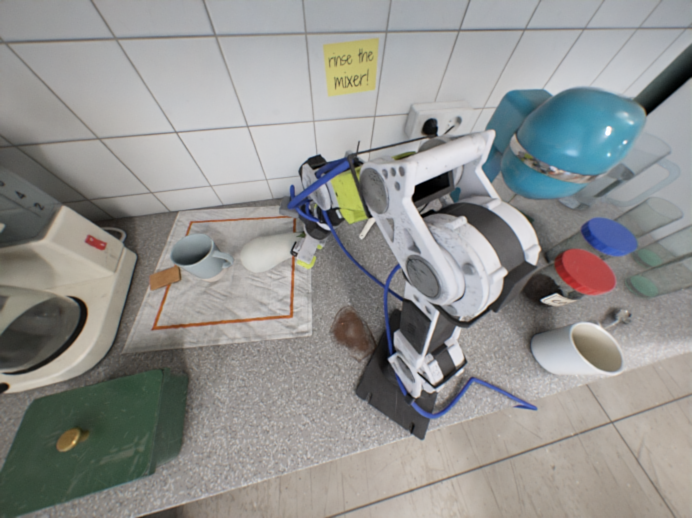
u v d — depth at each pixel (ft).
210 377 1.279
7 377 1.130
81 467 0.877
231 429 1.157
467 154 0.474
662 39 1.554
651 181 2.006
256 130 1.510
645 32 1.490
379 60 1.316
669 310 1.593
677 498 3.164
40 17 0.926
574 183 0.727
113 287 1.418
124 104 1.237
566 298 1.373
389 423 1.192
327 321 1.473
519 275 0.425
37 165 1.403
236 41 1.118
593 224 1.486
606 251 1.417
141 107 1.266
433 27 1.236
